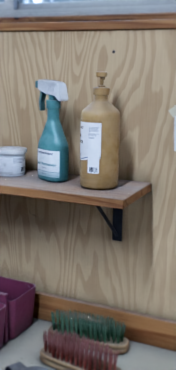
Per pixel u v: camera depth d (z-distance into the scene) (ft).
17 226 4.536
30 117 4.294
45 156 3.884
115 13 4.330
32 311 4.386
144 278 4.126
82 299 4.394
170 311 4.084
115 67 3.920
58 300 4.424
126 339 4.072
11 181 3.897
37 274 4.537
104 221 4.182
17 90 4.300
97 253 4.259
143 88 3.860
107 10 4.354
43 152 3.896
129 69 3.878
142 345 4.146
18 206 4.496
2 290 4.562
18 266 4.605
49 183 3.852
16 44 4.229
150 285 4.115
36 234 4.470
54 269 4.457
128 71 3.884
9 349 4.053
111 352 3.661
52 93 3.808
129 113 3.938
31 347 4.086
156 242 4.031
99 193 3.565
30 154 4.356
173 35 3.705
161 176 3.921
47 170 3.888
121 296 4.237
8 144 4.427
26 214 4.476
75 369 3.684
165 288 4.067
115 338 4.083
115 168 3.670
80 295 4.395
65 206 4.305
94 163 3.612
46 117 4.233
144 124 3.904
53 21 4.374
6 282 4.533
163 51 3.753
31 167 4.374
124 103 3.940
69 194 3.557
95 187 3.646
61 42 4.065
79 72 4.046
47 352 3.866
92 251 4.275
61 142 3.832
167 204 3.940
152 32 3.762
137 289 4.167
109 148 3.602
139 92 3.877
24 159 4.120
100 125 3.554
